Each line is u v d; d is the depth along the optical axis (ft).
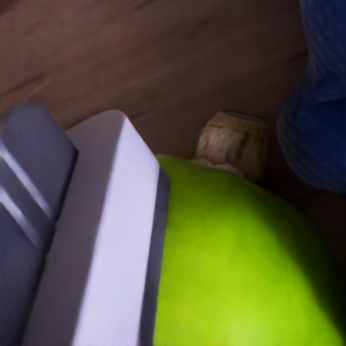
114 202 0.215
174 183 0.287
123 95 0.348
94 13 0.338
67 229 0.211
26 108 0.233
